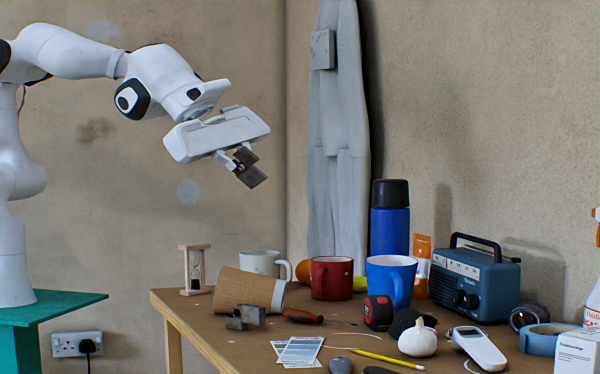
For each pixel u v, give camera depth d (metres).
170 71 1.615
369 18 2.252
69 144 2.683
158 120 2.758
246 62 2.822
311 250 2.458
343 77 2.215
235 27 2.799
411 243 2.095
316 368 1.258
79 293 2.129
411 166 2.080
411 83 2.059
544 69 1.570
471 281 1.528
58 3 2.625
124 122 2.727
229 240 2.866
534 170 1.618
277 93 2.863
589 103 1.456
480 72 1.775
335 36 2.269
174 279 2.825
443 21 1.901
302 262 1.886
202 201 2.827
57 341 2.694
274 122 2.870
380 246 1.867
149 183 2.770
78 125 2.685
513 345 1.368
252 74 2.832
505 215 1.716
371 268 1.609
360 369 1.250
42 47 1.785
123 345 2.796
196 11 2.756
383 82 2.197
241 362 1.290
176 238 2.814
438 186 1.963
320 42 2.291
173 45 2.747
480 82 1.778
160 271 2.809
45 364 2.725
